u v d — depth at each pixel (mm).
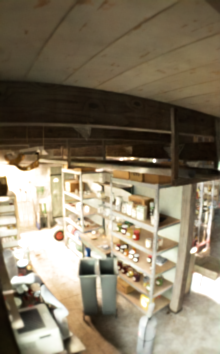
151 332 1872
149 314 1920
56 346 1294
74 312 2803
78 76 774
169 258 2910
